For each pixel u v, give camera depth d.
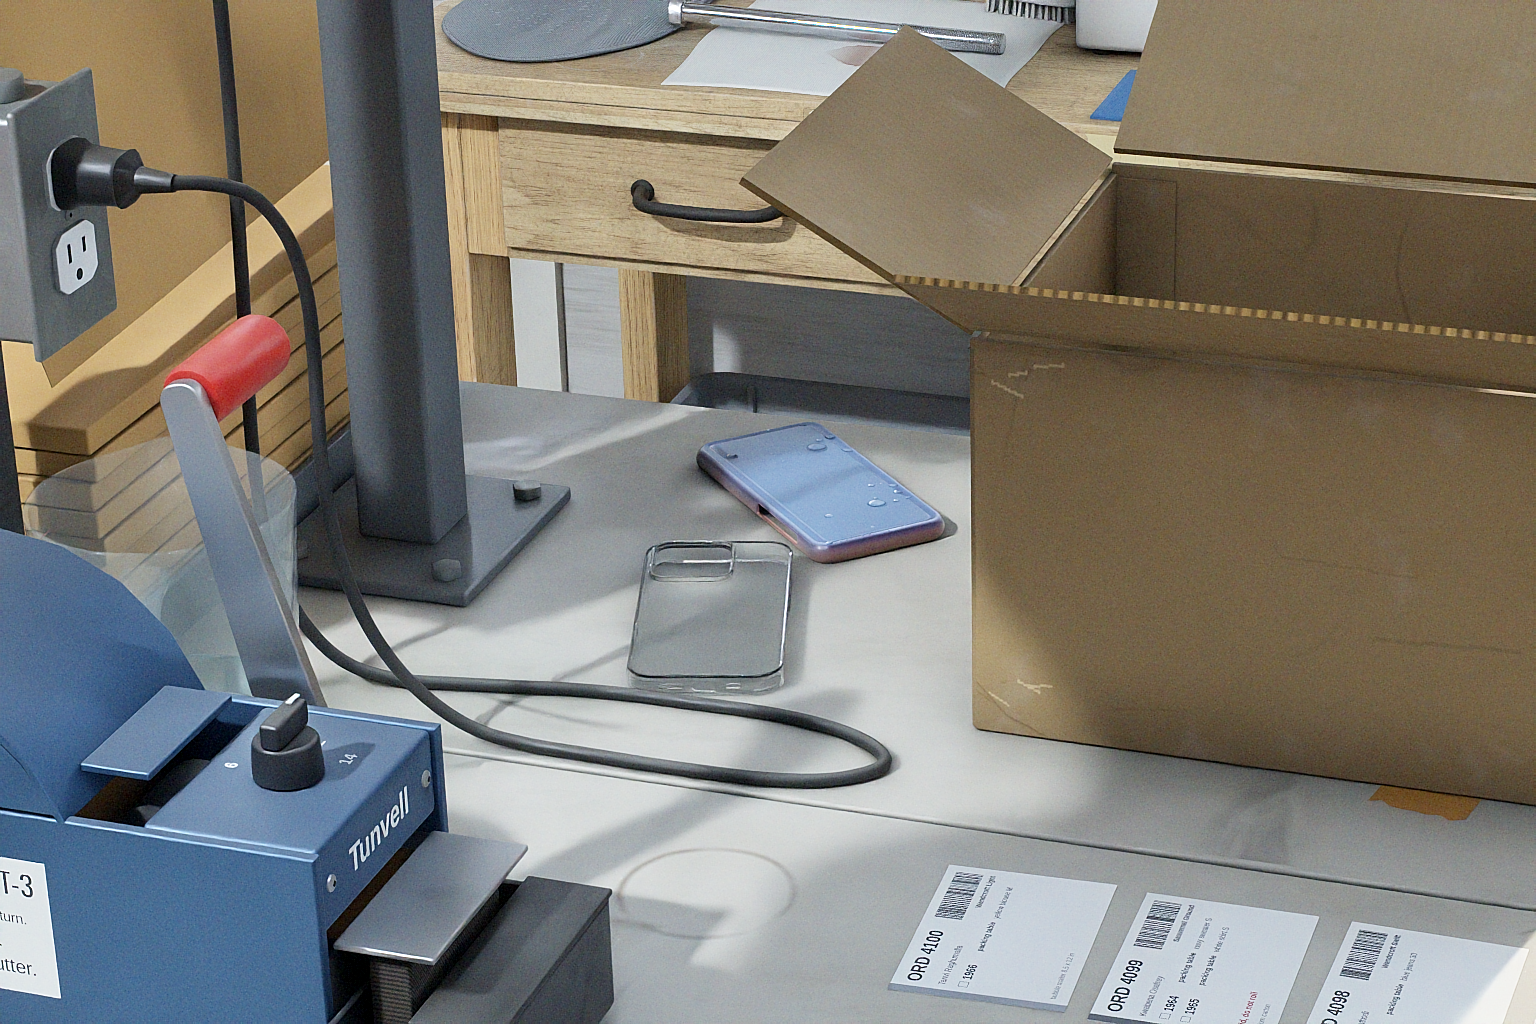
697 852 1.630
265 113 1.977
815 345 3.716
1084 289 1.819
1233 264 1.855
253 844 1.392
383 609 1.864
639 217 3.108
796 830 1.645
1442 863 1.602
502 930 1.454
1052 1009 1.503
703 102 3.012
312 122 2.024
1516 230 1.799
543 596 1.872
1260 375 1.605
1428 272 1.822
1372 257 1.829
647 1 3.216
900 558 1.901
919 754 1.707
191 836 1.399
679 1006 1.514
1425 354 1.514
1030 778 1.683
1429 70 1.845
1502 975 1.517
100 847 1.411
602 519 1.956
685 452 2.034
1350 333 1.486
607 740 1.728
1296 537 1.630
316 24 2.036
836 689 1.769
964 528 1.933
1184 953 1.540
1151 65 1.883
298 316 1.941
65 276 1.637
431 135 1.849
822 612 1.846
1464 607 1.616
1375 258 1.829
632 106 3.035
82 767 1.428
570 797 1.679
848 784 1.682
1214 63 1.875
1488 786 1.647
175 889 1.407
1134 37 3.044
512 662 1.805
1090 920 1.566
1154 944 1.547
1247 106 1.854
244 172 1.951
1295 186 1.828
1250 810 1.650
